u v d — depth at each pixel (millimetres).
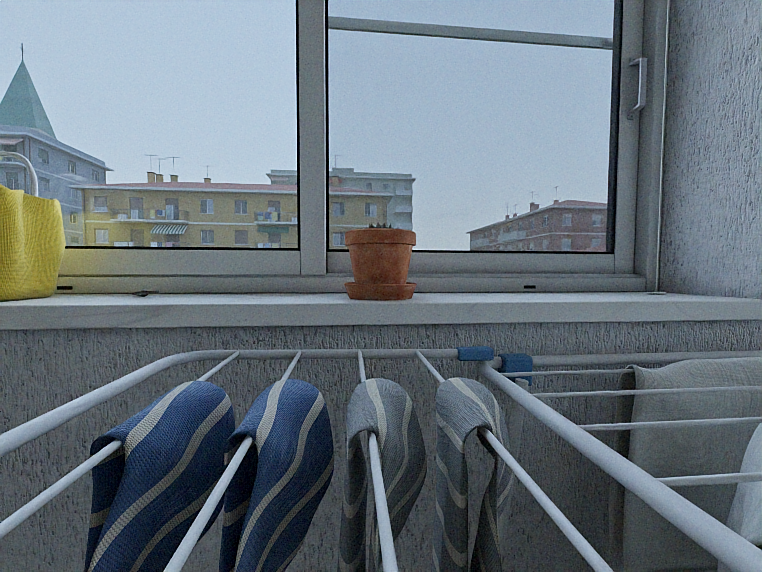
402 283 513
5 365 425
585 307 483
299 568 475
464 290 666
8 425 428
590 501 515
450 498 227
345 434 472
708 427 402
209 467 233
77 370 434
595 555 118
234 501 200
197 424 236
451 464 233
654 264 704
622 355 474
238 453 179
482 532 215
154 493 203
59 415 225
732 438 405
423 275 669
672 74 679
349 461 204
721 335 524
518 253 705
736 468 408
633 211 724
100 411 439
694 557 408
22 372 427
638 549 404
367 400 241
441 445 264
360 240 484
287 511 222
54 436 435
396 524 237
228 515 197
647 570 404
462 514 212
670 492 179
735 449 406
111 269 602
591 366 505
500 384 364
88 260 598
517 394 329
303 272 636
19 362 426
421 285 657
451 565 216
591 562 117
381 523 132
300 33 615
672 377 395
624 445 429
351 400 260
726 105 582
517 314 474
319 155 628
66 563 443
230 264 622
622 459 210
